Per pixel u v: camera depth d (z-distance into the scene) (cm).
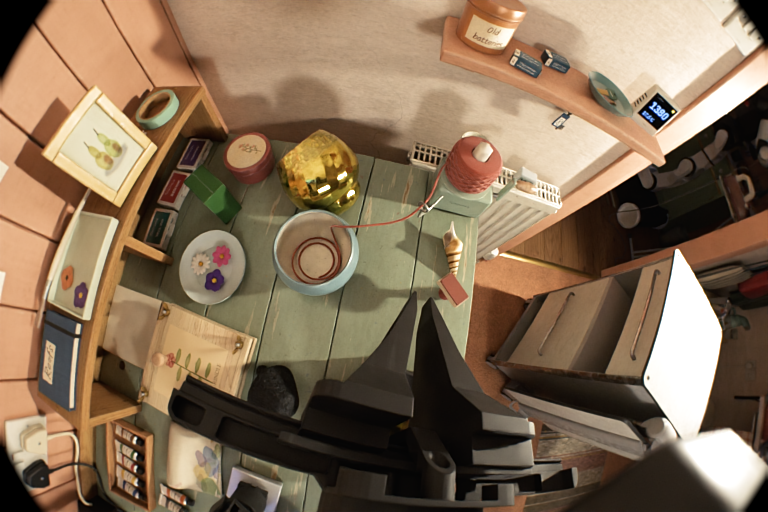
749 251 57.7
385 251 49.2
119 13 20.3
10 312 15.4
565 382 73.9
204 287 41.7
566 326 85.7
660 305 51.0
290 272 43.0
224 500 24.4
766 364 73.7
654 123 33.0
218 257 43.0
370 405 6.8
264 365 40.6
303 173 37.2
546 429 118.5
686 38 20.0
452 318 47.7
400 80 49.0
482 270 137.5
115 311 36.6
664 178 136.6
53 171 20.9
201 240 43.2
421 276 48.9
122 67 27.0
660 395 40.9
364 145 72.0
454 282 43.3
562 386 77.9
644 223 155.8
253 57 45.0
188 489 31.2
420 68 45.3
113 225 26.9
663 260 58.5
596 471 114.0
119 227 27.7
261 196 48.4
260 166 45.2
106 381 33.2
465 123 57.4
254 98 57.3
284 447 7.3
